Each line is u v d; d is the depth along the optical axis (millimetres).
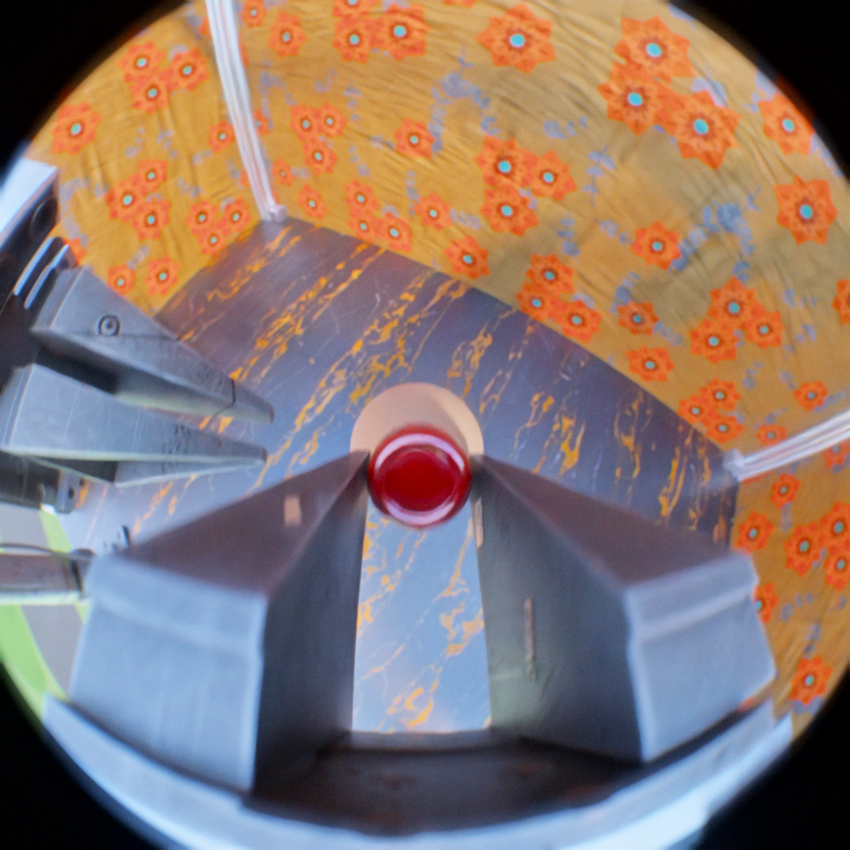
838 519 209
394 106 336
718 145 167
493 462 98
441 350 553
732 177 185
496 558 75
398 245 617
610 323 500
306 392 507
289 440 476
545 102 249
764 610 286
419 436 89
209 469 109
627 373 566
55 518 4280
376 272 612
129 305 71
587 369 568
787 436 375
